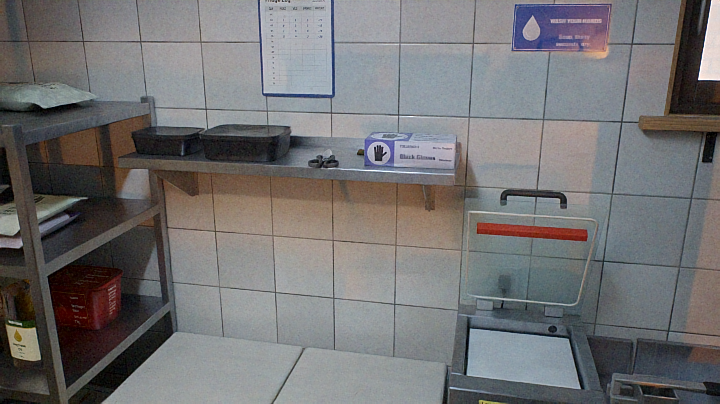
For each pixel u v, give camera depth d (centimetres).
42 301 141.0
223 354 184.2
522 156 164.5
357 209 179.9
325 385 168.3
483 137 165.4
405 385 168.2
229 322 202.2
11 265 140.2
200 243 195.6
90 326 180.5
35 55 188.9
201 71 178.1
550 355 151.8
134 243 201.4
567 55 154.5
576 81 155.9
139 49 180.4
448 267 178.9
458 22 158.1
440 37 160.2
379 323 189.6
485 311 167.7
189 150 164.0
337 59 168.0
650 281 166.8
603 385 169.8
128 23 178.8
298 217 185.0
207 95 179.9
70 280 180.8
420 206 175.2
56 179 200.8
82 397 187.9
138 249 201.7
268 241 189.8
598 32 151.0
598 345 172.5
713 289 163.6
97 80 186.6
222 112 180.4
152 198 189.3
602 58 152.9
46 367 146.7
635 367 173.1
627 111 155.3
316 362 179.8
